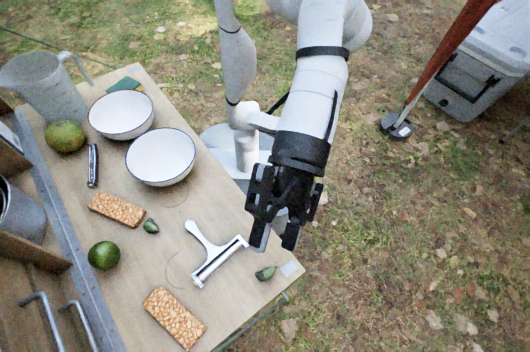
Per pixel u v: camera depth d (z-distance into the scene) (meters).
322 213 1.391
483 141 1.696
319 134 0.328
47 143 0.629
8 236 0.392
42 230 0.554
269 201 0.334
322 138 0.330
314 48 0.328
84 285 0.513
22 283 0.412
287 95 0.381
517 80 1.434
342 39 0.357
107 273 0.527
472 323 1.156
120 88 0.759
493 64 1.438
